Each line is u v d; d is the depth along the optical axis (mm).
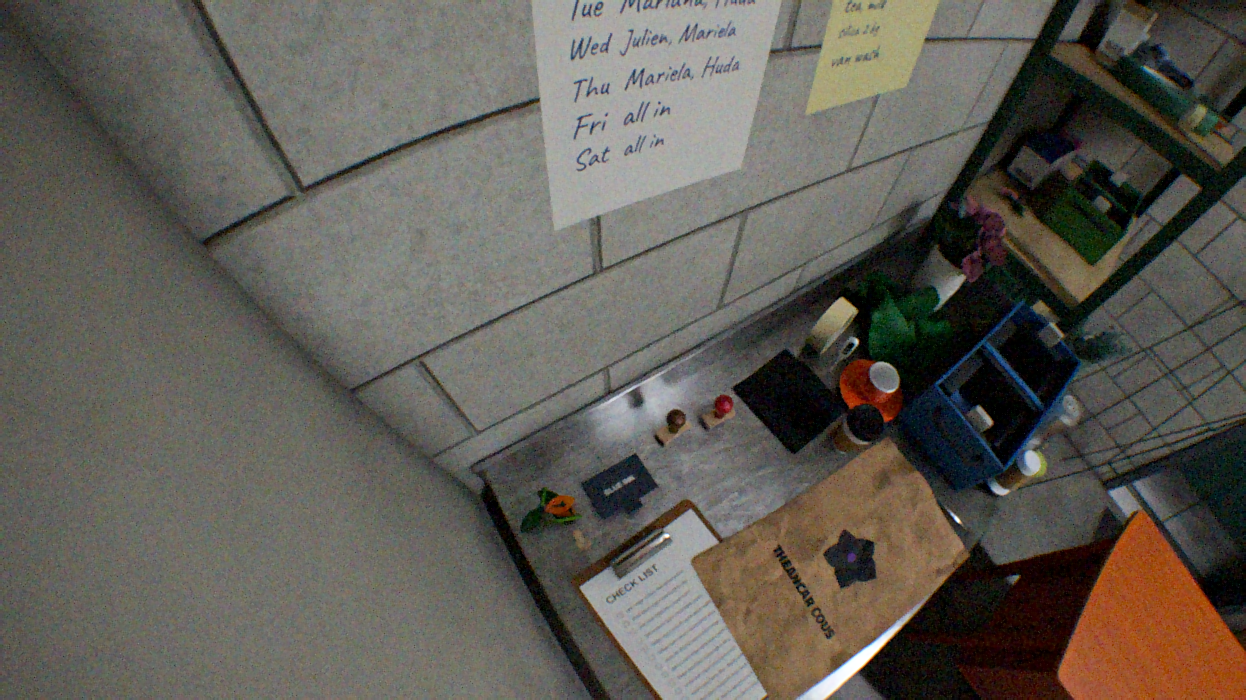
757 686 509
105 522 77
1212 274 840
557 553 619
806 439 717
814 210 600
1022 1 447
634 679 520
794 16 307
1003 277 1345
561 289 431
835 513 654
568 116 282
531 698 341
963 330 866
